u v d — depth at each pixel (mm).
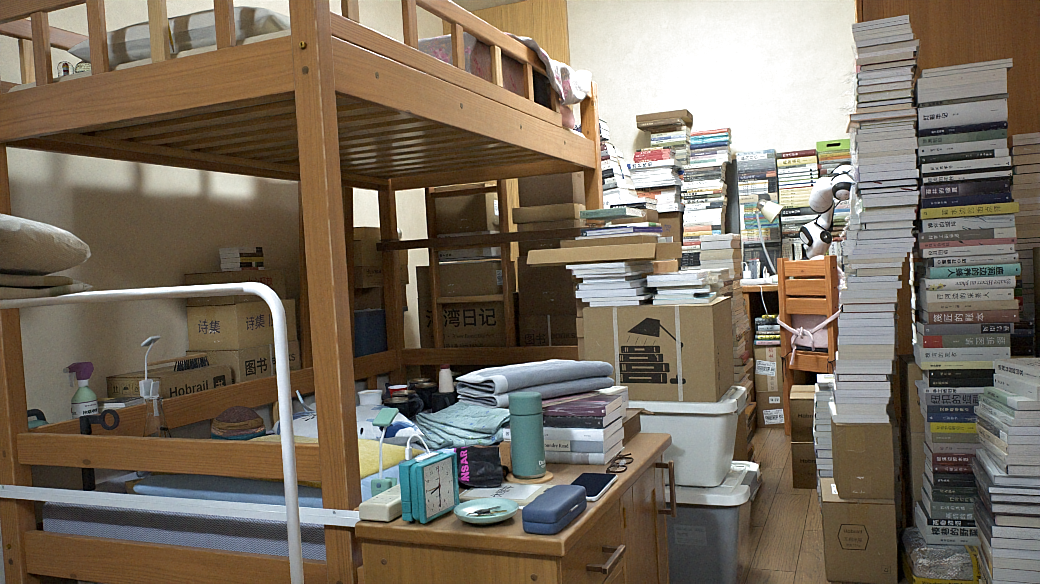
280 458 1897
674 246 2496
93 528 2223
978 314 2137
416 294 5050
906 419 2411
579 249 2419
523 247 4002
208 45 2079
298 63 1796
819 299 3905
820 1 4637
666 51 4990
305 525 1956
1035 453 1789
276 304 1000
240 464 1945
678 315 2228
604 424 1753
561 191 3909
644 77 5052
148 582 2084
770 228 4662
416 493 1377
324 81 1792
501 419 2676
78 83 2081
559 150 3230
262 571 1937
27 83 2251
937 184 2218
